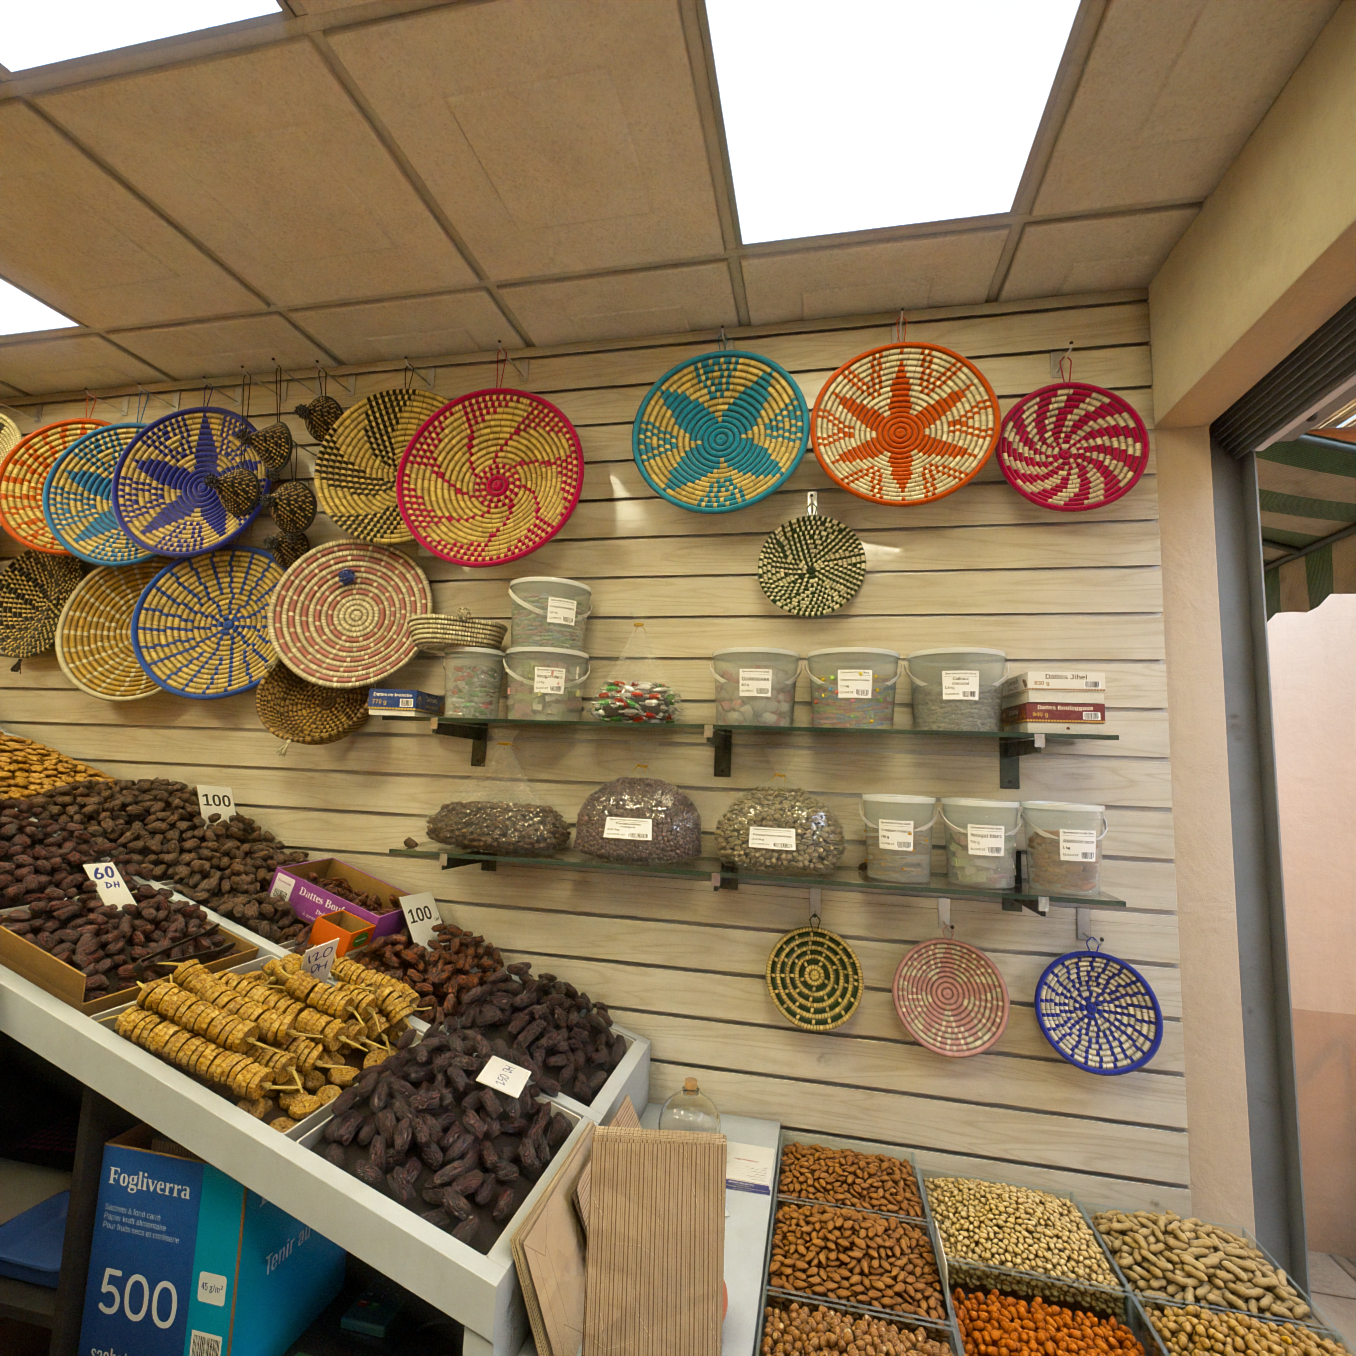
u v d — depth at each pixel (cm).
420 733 183.5
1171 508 153.8
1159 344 153.4
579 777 172.8
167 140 130.1
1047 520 157.1
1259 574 151.4
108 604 203.7
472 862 165.8
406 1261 87.7
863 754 159.2
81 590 202.4
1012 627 155.8
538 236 150.7
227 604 198.5
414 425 186.1
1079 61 110.1
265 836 186.0
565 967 167.6
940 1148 147.0
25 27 110.7
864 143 125.7
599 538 180.9
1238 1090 138.0
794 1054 154.3
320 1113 104.4
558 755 174.7
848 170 131.5
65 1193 121.8
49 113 126.2
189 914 140.3
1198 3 100.7
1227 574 156.5
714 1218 85.8
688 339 181.4
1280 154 112.9
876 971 152.9
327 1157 96.7
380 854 182.8
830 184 134.8
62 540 195.3
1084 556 154.5
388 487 185.1
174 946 126.3
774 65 112.3
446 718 158.3
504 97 118.9
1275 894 144.8
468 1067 115.5
